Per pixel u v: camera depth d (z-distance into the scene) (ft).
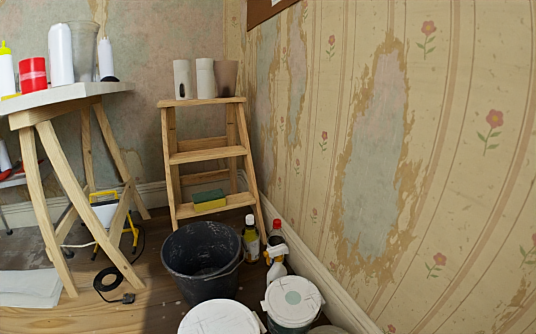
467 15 0.648
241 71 3.897
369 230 1.545
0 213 2.341
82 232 3.179
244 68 3.715
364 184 1.552
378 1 1.103
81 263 2.521
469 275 0.804
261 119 3.305
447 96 0.877
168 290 2.396
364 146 1.503
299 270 2.631
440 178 0.984
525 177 0.550
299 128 2.318
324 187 2.044
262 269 2.847
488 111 0.690
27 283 1.772
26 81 1.060
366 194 1.543
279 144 2.842
